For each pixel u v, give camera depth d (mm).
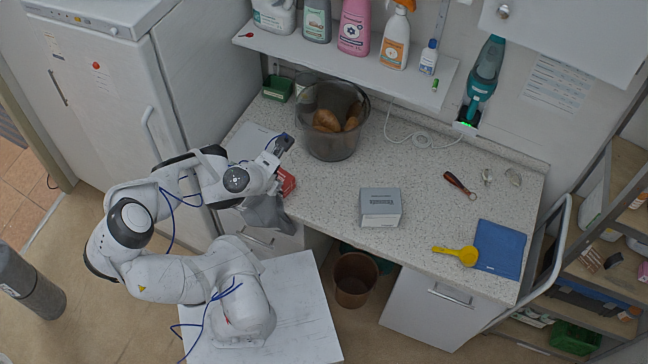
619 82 949
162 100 1253
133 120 1392
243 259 1103
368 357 2081
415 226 1482
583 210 1510
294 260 1512
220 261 1043
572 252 1336
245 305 1033
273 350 1343
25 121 1988
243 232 1885
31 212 2446
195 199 1682
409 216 1502
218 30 1380
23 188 2539
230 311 1040
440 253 1430
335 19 1515
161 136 1388
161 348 2064
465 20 1294
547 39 971
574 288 1583
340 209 1511
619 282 1406
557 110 1376
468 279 1381
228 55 1504
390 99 1706
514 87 1400
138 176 1770
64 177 2432
